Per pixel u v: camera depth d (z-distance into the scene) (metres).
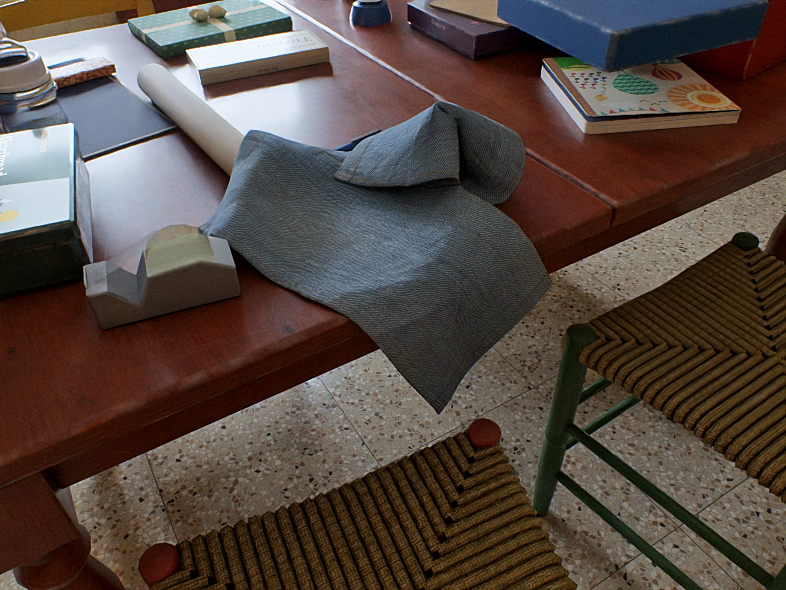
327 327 0.495
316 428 1.363
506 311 0.589
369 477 0.738
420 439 1.334
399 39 0.980
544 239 0.579
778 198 2.002
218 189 0.652
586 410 1.382
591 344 0.891
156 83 0.772
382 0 1.041
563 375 0.941
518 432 1.342
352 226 0.583
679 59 0.874
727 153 0.682
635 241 1.848
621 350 0.884
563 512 1.199
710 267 1.016
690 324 0.921
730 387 0.828
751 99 0.783
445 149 0.569
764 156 0.706
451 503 0.726
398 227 0.581
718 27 0.669
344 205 0.606
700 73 0.849
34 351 0.479
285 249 0.556
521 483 1.248
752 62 0.815
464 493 0.722
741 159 0.684
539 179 0.651
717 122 0.732
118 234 0.594
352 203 0.609
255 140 0.616
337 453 1.313
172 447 1.335
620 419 1.361
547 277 0.601
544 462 1.084
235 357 0.469
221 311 0.508
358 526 0.693
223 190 0.650
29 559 0.519
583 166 0.669
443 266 0.539
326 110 0.791
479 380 1.455
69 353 0.476
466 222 0.560
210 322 0.498
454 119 0.573
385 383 1.455
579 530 1.171
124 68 0.915
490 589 0.637
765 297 0.969
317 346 0.499
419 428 1.356
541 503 1.160
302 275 0.535
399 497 0.716
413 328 0.518
